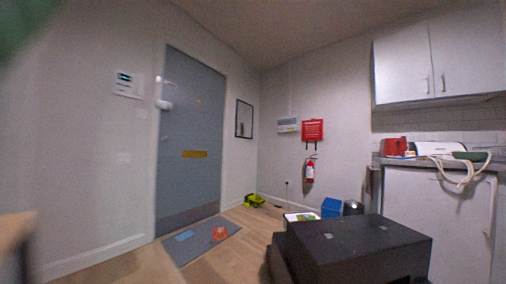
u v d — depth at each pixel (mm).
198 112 1527
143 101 1108
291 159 2021
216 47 1701
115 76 943
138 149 1088
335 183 1623
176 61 1316
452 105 1020
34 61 592
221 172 1806
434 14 1081
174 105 1316
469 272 613
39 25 228
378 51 1158
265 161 2332
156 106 1158
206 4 1274
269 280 852
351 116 1545
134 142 1066
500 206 575
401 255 477
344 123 1590
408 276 532
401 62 1052
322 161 1735
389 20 1293
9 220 171
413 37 996
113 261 900
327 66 1737
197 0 1234
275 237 826
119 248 967
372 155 1389
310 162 1730
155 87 1163
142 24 1071
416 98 990
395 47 1077
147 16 1095
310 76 1883
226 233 1339
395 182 877
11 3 184
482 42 746
